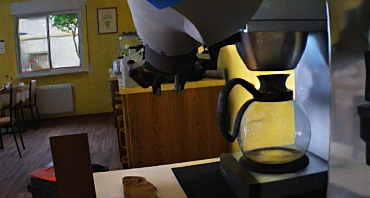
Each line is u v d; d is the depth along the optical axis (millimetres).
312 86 670
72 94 5992
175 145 1660
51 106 5801
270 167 611
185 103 1649
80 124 5467
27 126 5511
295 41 569
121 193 666
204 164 820
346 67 381
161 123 1631
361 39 351
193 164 835
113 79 2852
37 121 5868
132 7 325
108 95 6160
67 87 5840
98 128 5049
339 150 406
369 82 279
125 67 1568
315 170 588
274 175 587
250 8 265
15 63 5657
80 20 5906
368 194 356
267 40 565
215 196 622
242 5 248
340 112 400
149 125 1617
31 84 5067
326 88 614
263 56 582
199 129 1681
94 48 6002
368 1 331
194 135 1678
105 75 6107
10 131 5107
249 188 556
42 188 1461
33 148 3932
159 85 529
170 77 1669
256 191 558
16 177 2834
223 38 297
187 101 1650
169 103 1629
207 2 220
